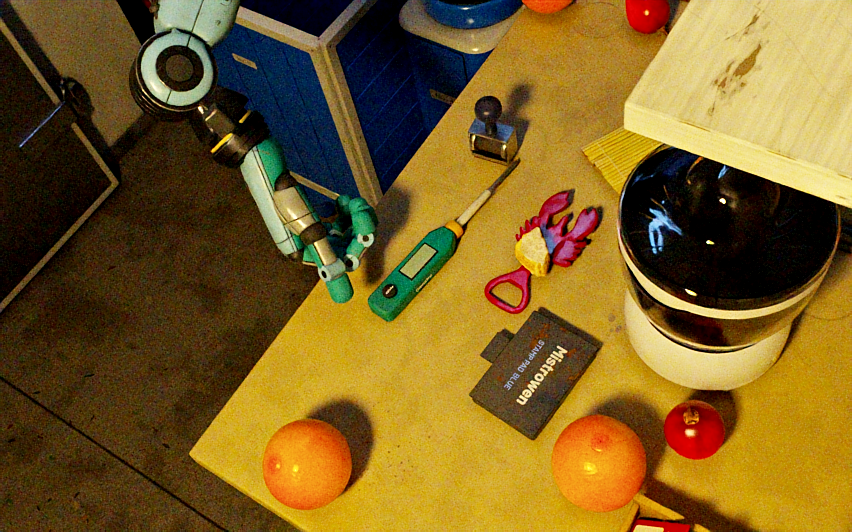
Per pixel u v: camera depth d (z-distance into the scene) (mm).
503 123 1068
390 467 854
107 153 2353
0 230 2062
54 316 2147
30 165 2064
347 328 946
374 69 1674
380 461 858
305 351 938
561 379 858
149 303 2124
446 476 840
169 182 2327
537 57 1118
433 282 960
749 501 785
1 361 2100
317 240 875
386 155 1842
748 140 404
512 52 1130
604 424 763
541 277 943
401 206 1023
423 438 864
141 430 1941
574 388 868
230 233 2202
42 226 2162
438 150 1060
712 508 786
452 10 1523
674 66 435
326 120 1709
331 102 1633
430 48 1591
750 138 404
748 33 439
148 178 2347
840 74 416
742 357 792
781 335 803
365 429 879
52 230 2193
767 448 807
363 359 922
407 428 873
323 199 2035
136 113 2394
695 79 428
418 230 1001
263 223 2203
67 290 2185
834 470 788
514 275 939
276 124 1861
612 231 960
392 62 1711
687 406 758
